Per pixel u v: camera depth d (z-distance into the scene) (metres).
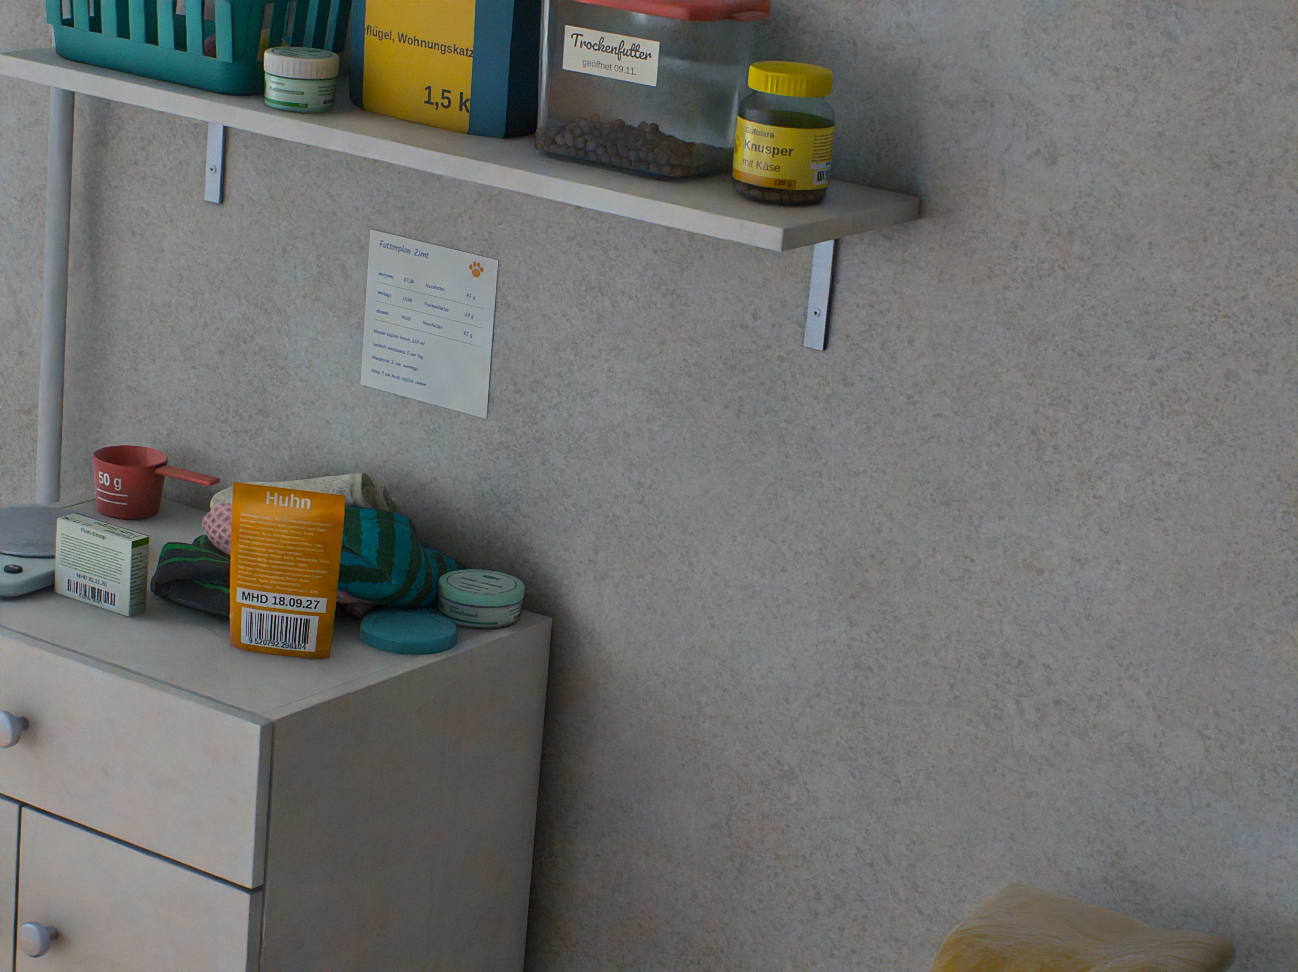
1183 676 2.551
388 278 2.919
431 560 2.858
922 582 2.668
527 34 2.671
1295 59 2.406
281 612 2.701
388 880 2.748
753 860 2.814
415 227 2.893
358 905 2.721
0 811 2.743
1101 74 2.495
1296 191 2.424
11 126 3.145
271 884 2.616
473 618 2.812
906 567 2.674
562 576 2.873
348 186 2.927
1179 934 2.439
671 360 2.766
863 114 2.618
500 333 2.862
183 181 3.035
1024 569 2.612
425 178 2.877
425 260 2.892
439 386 2.909
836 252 2.656
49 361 3.099
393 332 2.927
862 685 2.719
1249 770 2.534
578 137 2.613
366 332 2.945
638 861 2.884
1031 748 2.639
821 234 2.488
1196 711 2.550
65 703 2.678
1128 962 2.373
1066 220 2.535
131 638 2.720
